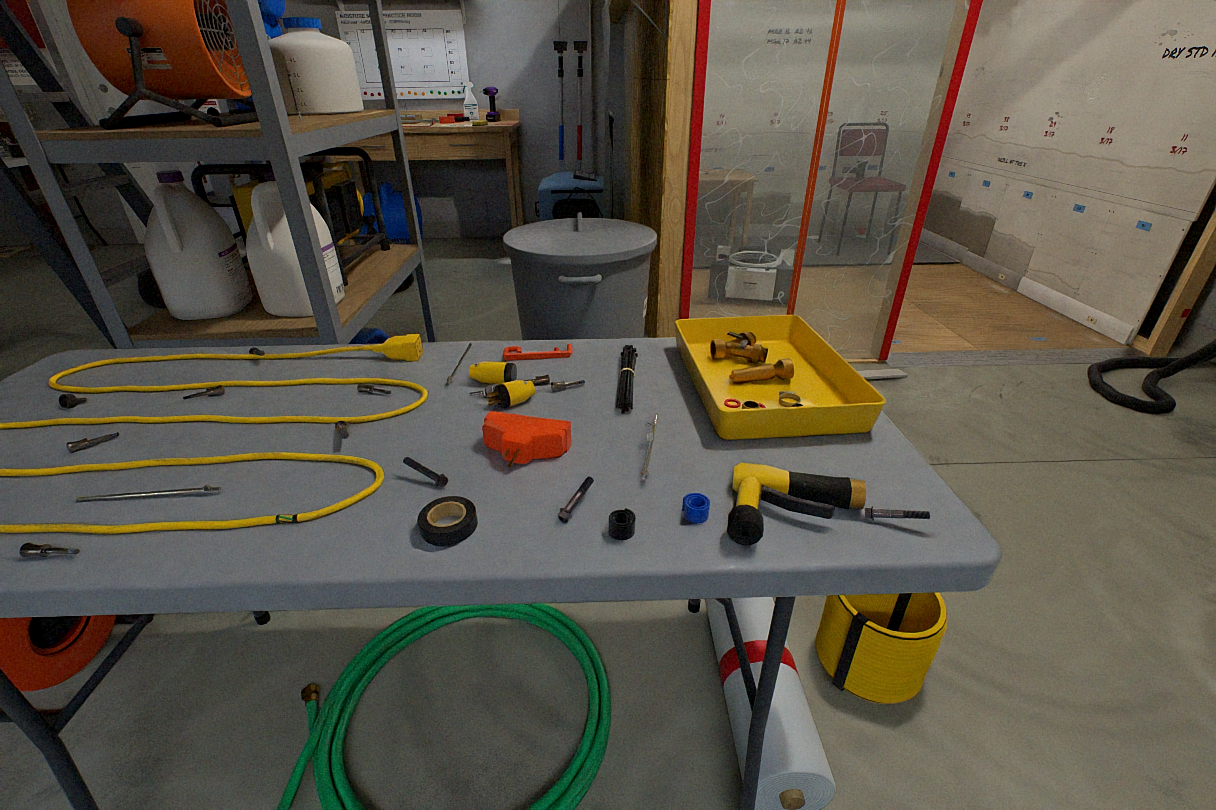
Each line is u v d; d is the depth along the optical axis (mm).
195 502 704
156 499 710
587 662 1282
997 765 1122
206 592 593
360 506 693
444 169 4622
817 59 4070
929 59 4086
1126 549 1621
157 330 1195
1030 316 3131
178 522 659
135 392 956
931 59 4087
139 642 1394
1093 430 2157
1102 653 1334
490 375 945
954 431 2163
